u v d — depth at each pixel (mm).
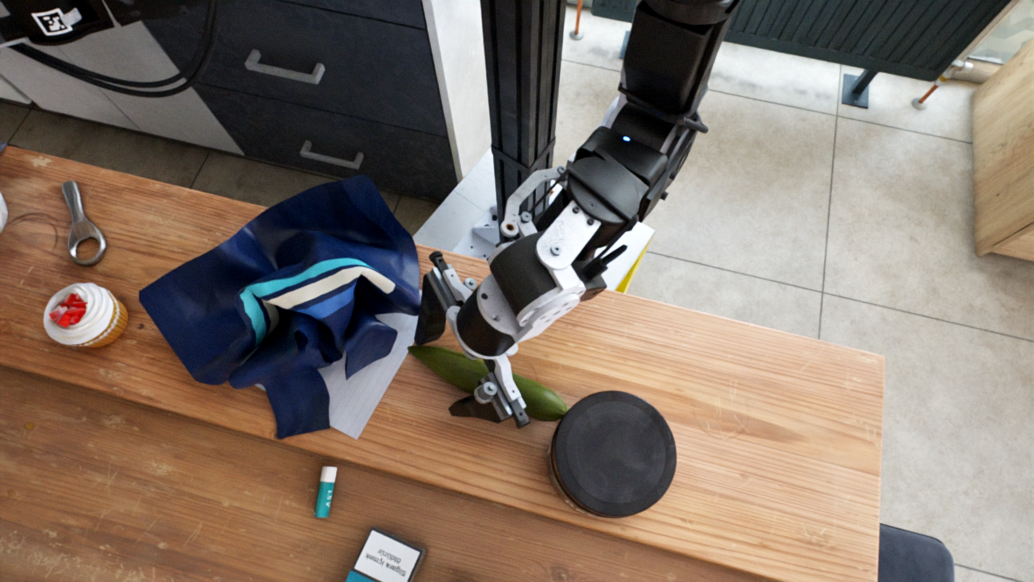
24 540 564
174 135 1564
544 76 605
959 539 1305
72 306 564
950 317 1495
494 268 418
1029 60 1533
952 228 1588
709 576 552
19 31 481
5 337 602
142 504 576
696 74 458
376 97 1169
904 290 1522
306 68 1140
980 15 1401
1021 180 1454
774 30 1580
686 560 557
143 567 555
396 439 564
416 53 1018
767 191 1630
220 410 574
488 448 561
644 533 534
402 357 593
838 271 1542
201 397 579
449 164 1335
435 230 1057
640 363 591
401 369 589
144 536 565
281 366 513
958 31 1447
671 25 410
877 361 592
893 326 1487
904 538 903
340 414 573
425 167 1376
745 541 531
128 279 625
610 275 1025
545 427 568
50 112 1731
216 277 586
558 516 539
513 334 446
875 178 1645
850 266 1547
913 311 1501
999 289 1523
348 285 522
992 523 1317
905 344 1469
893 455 1371
